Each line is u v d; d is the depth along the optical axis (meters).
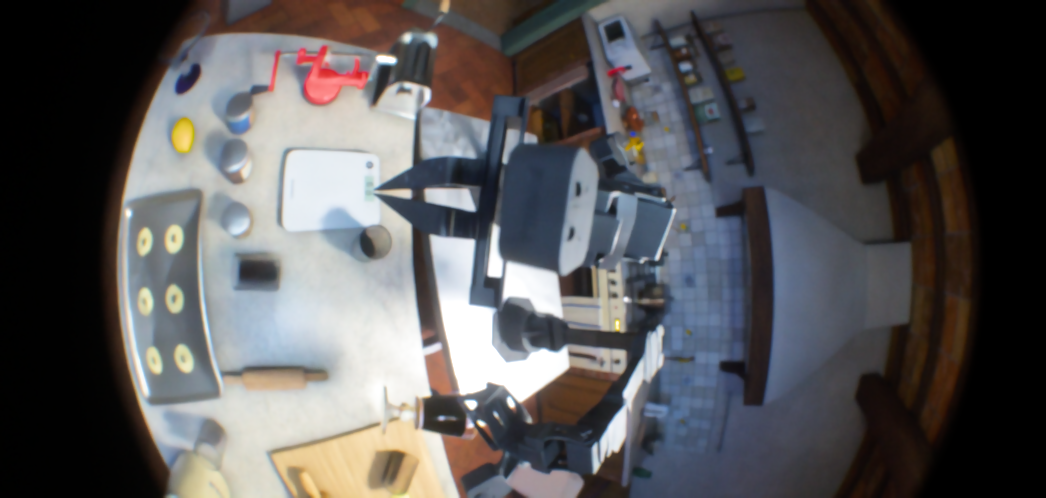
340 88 0.412
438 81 1.588
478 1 1.831
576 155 0.084
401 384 0.546
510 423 0.315
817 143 1.108
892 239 0.732
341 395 0.432
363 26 1.064
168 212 0.133
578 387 1.881
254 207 0.312
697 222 1.815
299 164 0.372
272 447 0.275
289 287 0.375
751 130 1.357
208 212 0.224
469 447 1.636
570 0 1.546
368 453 0.434
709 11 1.314
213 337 0.226
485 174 0.172
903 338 0.540
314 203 0.406
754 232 1.143
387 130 0.541
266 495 0.212
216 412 0.191
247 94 0.217
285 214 0.358
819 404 1.131
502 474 0.252
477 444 1.692
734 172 1.595
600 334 0.634
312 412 0.372
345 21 0.950
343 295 0.466
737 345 1.635
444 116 0.656
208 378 0.196
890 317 0.651
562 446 0.288
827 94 0.930
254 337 0.303
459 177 0.170
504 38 2.047
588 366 1.802
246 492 0.171
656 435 1.754
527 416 0.344
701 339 1.824
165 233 0.130
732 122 1.538
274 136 0.327
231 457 0.182
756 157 1.464
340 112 0.442
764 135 1.390
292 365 0.360
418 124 0.618
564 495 1.788
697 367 1.839
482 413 0.308
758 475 1.372
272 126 0.318
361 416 0.457
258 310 0.317
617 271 1.645
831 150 1.036
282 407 0.322
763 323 1.122
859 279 0.845
